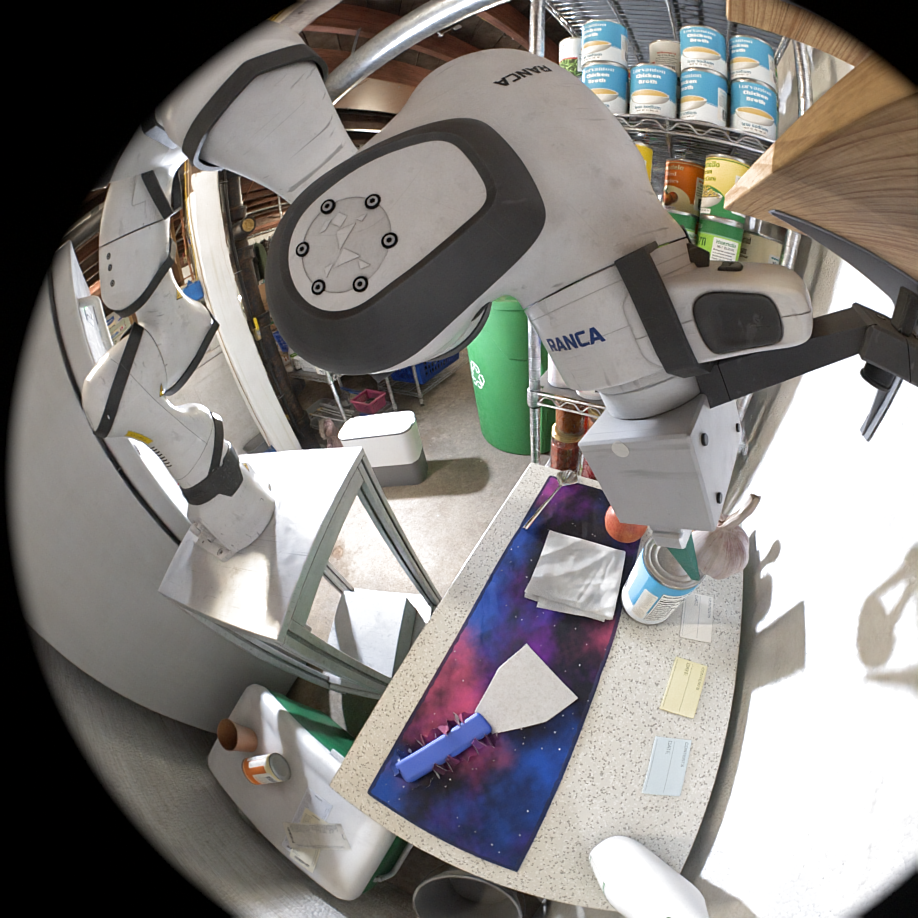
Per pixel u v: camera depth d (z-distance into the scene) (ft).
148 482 1.075
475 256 0.272
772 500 1.451
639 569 1.080
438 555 4.256
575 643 1.168
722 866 0.392
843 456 0.871
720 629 1.180
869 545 0.627
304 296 0.246
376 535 4.444
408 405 7.101
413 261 0.250
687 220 1.183
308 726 1.754
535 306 0.407
